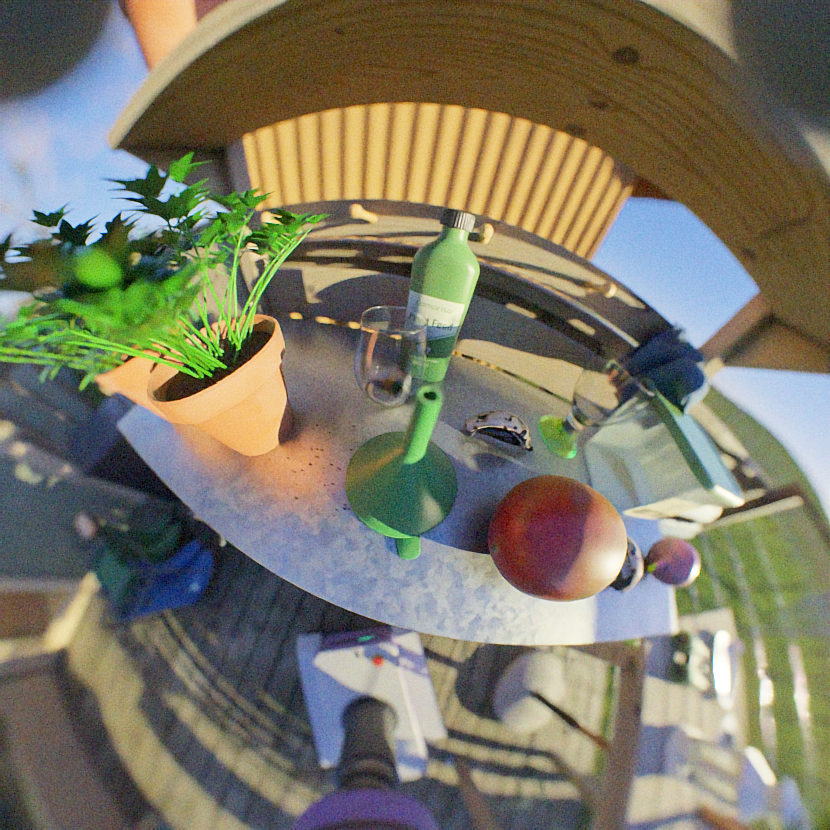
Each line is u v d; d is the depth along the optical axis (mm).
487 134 402
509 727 352
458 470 215
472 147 473
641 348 191
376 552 157
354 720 262
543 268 188
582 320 238
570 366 283
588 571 84
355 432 223
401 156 531
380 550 159
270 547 141
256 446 171
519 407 291
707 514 272
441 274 162
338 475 192
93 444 287
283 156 437
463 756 295
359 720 261
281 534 150
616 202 504
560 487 121
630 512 169
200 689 289
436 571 154
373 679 387
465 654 601
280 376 160
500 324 281
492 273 244
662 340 149
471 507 192
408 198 726
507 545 117
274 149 402
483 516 188
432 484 151
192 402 86
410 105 314
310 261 312
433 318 205
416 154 516
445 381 295
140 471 449
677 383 130
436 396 99
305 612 632
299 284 309
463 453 228
